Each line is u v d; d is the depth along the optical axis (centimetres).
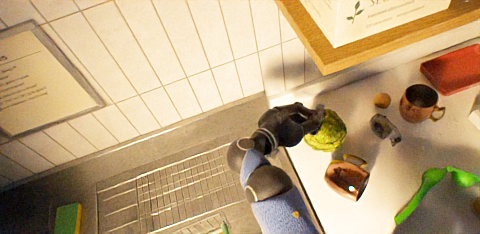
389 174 86.1
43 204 102.8
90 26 64.8
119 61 73.3
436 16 57.3
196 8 68.9
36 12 59.3
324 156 92.5
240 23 75.5
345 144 93.5
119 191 101.1
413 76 103.0
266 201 53.9
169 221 92.6
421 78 102.0
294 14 64.7
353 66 101.0
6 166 88.6
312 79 100.8
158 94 85.2
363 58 57.1
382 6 52.9
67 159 94.3
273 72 92.6
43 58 66.0
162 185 99.8
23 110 74.6
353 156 85.7
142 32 69.4
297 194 55.2
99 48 69.2
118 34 68.0
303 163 92.5
